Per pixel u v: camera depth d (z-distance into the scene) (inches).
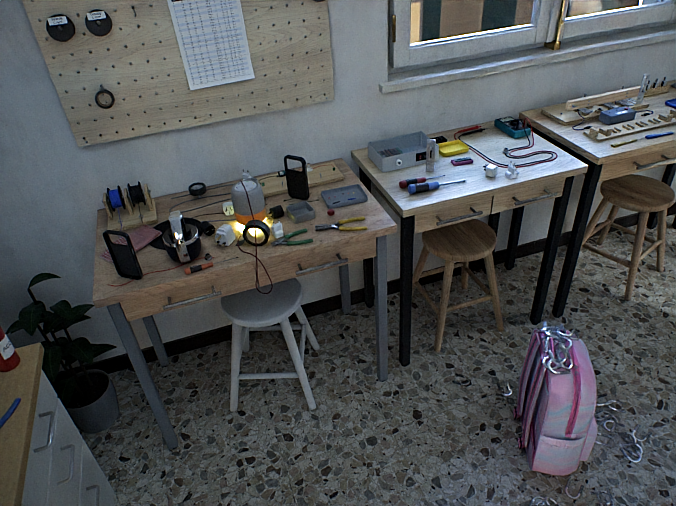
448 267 80.47
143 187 72.34
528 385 71.02
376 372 84.19
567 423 61.98
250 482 70.39
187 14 61.45
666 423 73.60
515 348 86.42
